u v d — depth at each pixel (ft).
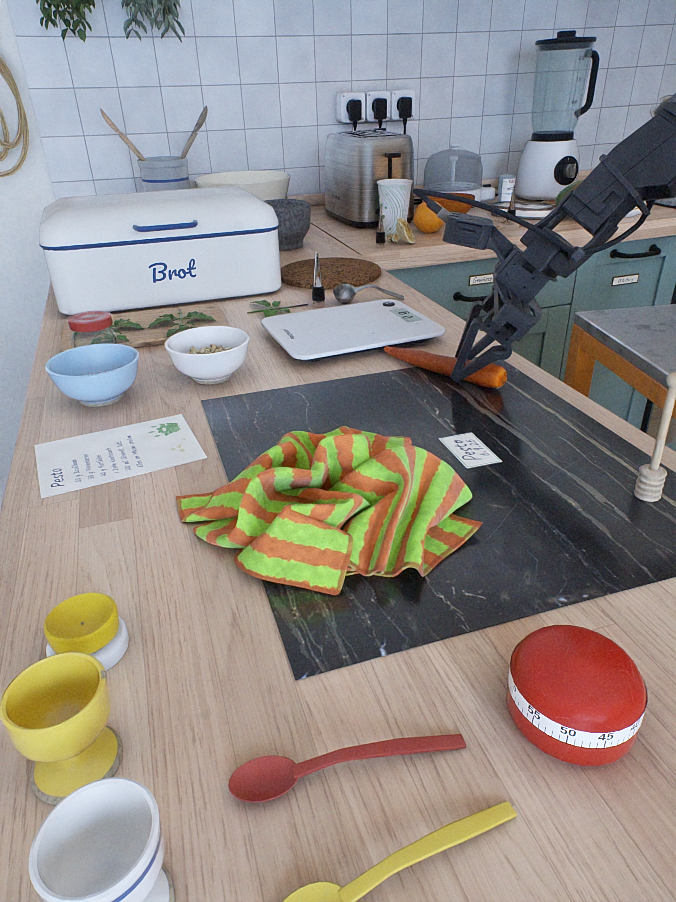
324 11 5.412
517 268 2.226
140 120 5.358
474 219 2.214
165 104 5.361
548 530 1.662
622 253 5.000
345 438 1.688
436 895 0.942
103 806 0.918
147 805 0.887
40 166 5.317
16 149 5.217
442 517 1.638
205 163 5.651
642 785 1.076
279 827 1.030
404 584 1.499
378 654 1.320
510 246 2.236
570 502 1.767
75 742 1.015
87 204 3.295
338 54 5.587
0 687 1.287
